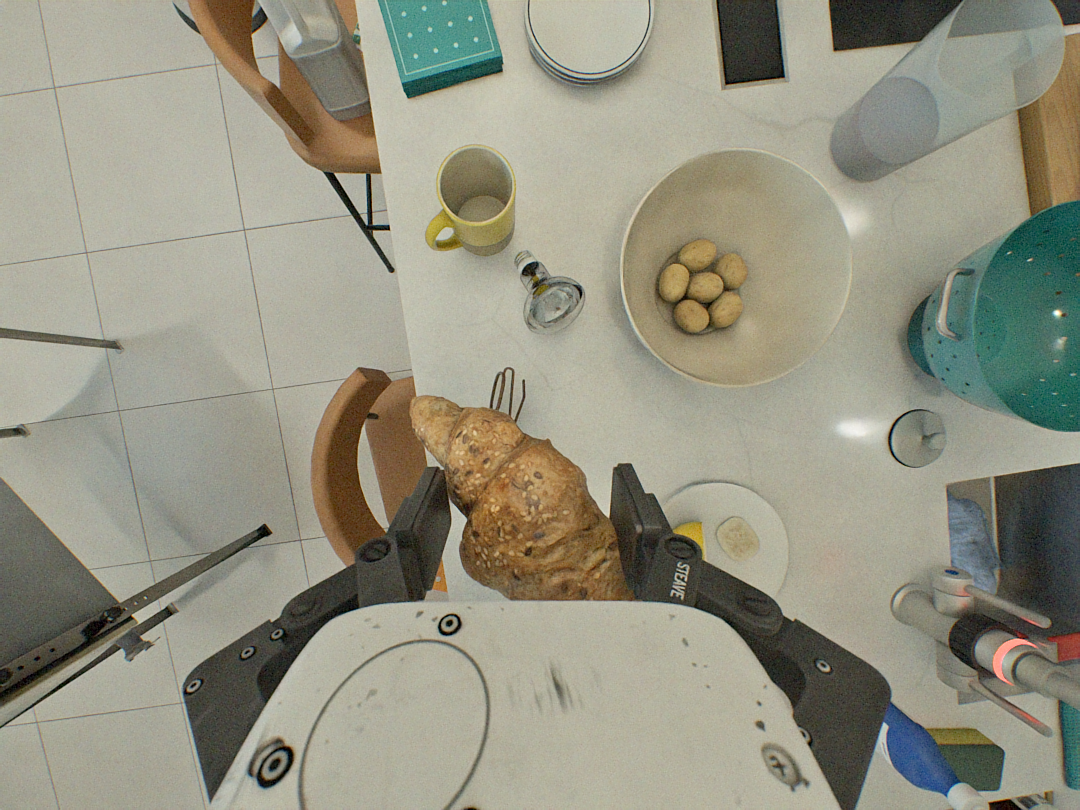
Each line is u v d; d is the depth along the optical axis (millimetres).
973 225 473
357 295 1360
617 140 458
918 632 506
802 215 402
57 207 1319
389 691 66
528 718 60
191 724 76
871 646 505
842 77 458
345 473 627
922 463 485
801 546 494
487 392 474
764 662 90
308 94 698
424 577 124
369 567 104
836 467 489
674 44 452
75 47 1287
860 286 475
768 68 455
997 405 380
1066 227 391
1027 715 388
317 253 1348
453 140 454
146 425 1373
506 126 454
